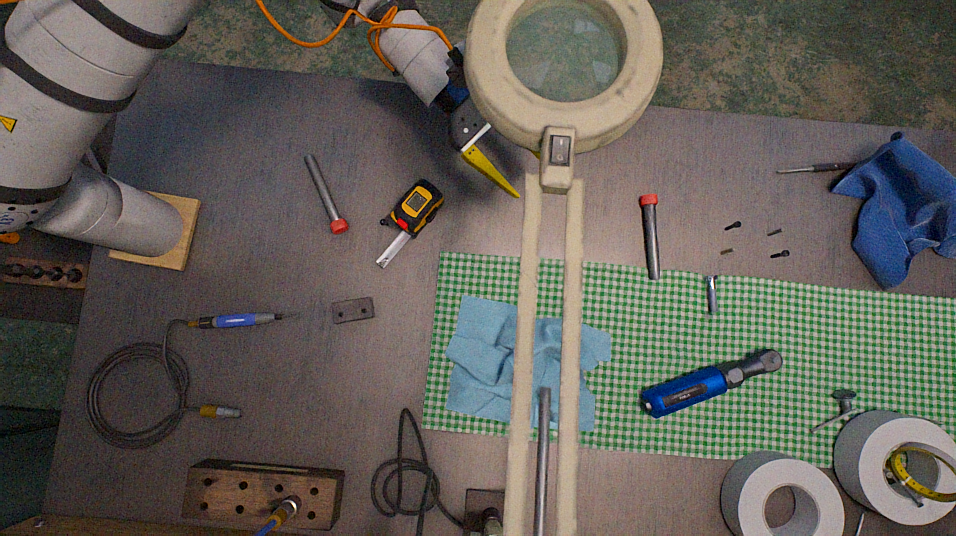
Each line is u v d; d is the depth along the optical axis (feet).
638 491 2.584
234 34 5.844
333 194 2.749
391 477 2.557
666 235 2.745
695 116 2.828
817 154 2.810
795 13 5.962
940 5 5.993
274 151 2.773
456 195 2.757
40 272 2.910
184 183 2.745
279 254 2.706
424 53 2.150
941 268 2.742
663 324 2.684
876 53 5.914
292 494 2.405
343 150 2.779
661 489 2.587
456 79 1.911
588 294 2.698
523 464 1.195
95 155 3.157
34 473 3.351
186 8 1.365
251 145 2.775
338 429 2.602
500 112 1.432
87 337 2.641
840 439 2.581
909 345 2.688
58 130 1.511
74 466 2.565
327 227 2.727
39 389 5.345
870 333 2.693
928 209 2.621
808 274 2.729
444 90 2.211
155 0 1.293
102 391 2.610
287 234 2.719
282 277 2.691
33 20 1.312
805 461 2.610
